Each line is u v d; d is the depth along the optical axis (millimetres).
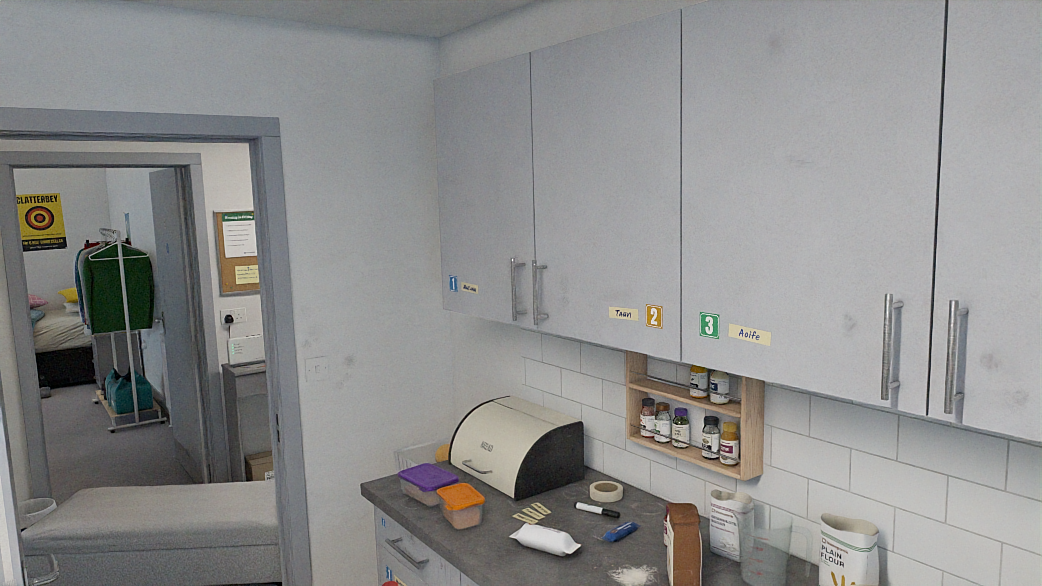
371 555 2848
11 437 3747
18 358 3721
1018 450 1320
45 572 3041
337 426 2715
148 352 6821
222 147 4222
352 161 2655
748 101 1332
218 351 4313
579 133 1716
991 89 1012
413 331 2867
